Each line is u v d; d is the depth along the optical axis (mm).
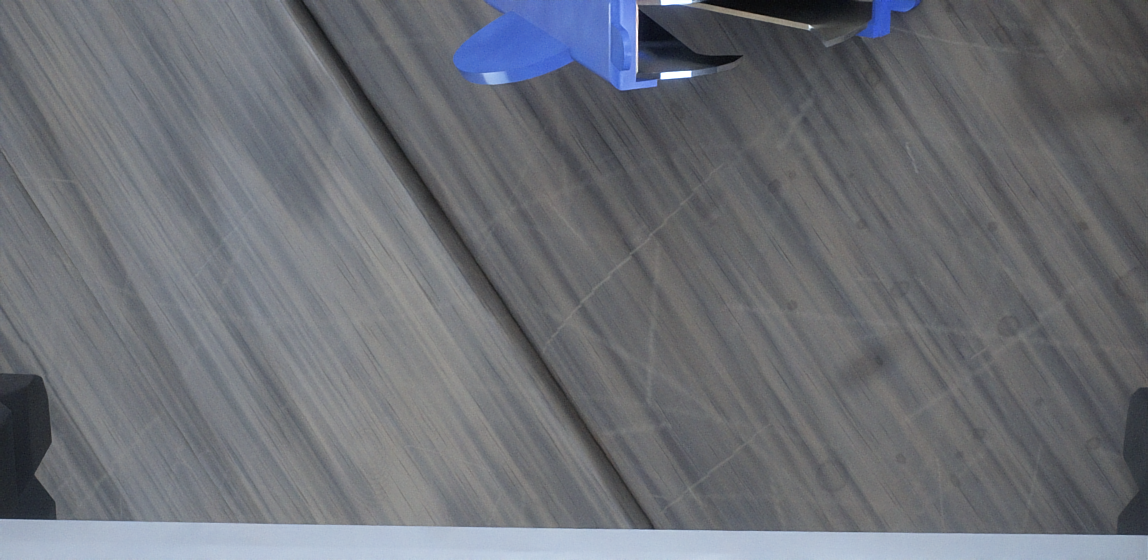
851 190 369
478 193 411
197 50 438
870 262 370
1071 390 356
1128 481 355
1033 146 349
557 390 417
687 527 405
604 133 392
